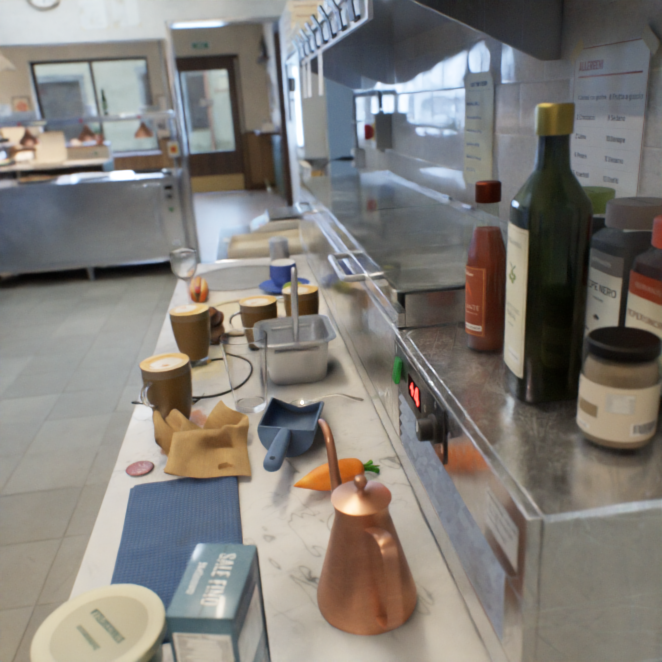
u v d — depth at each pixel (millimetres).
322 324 1373
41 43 5264
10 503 2484
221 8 5372
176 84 5510
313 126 4190
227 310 1788
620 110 938
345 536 670
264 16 5435
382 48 2193
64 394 3438
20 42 5239
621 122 938
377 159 2680
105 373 3686
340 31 1319
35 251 5600
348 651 660
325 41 1502
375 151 2703
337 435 1090
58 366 3834
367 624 671
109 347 4099
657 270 602
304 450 1021
